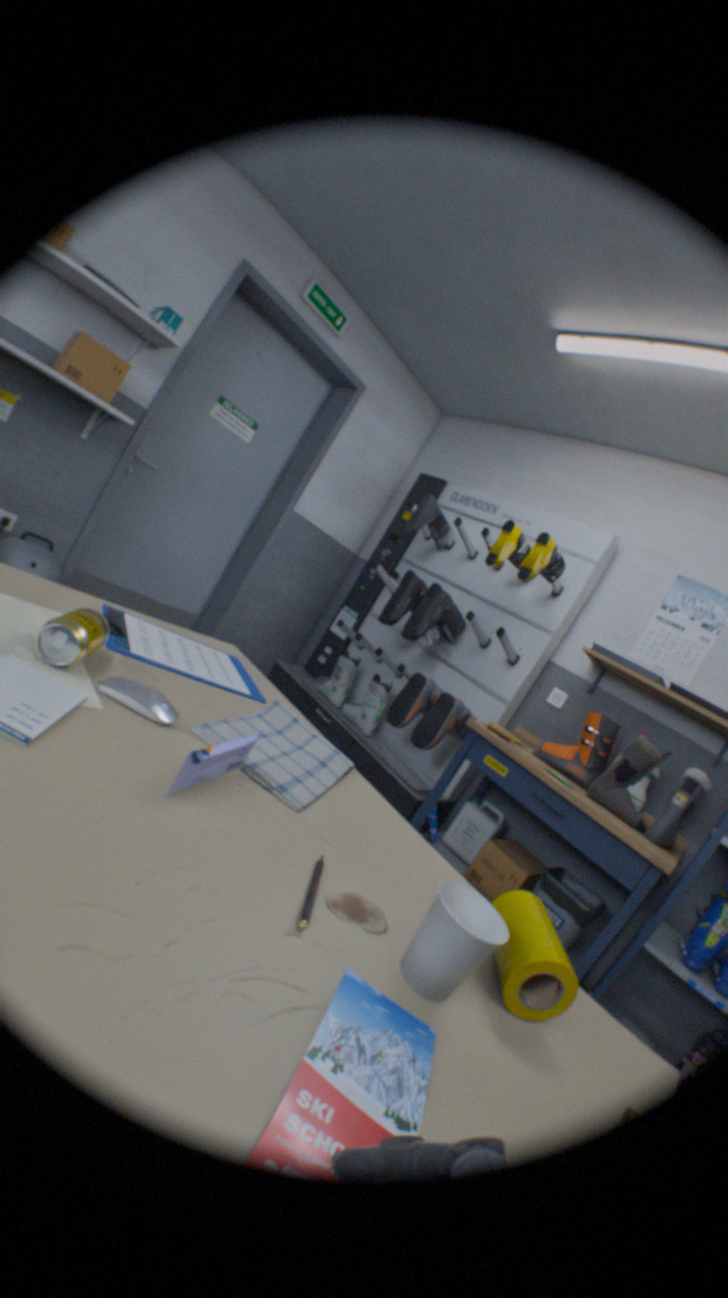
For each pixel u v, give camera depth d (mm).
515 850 2005
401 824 764
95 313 1828
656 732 1994
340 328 2552
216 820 494
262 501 3054
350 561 3457
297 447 3012
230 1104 231
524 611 2386
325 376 2890
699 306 1345
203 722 693
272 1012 313
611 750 1907
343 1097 271
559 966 445
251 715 805
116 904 322
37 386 1823
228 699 835
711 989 1291
